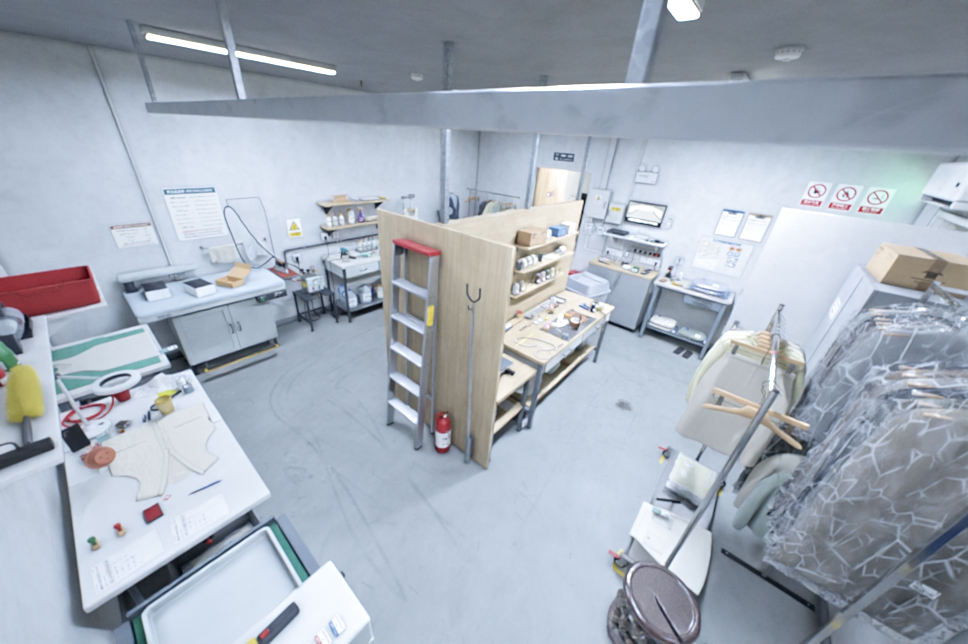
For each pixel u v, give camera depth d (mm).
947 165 2543
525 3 1266
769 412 1488
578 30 1516
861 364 1679
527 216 3018
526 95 524
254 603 1321
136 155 3030
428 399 3015
